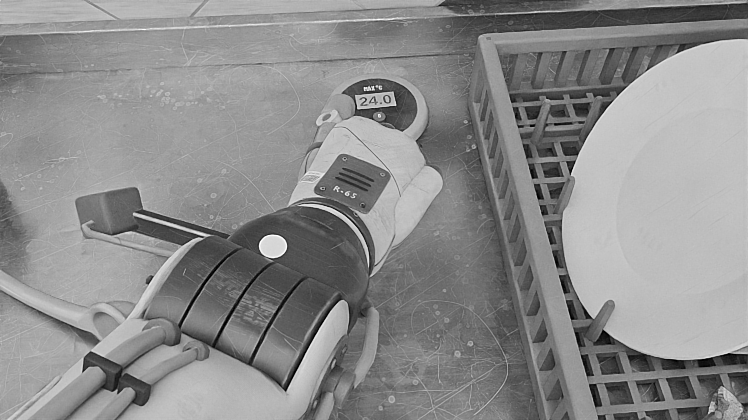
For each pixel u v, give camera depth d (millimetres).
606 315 615
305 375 275
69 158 791
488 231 740
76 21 830
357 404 634
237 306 280
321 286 302
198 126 819
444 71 874
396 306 690
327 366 287
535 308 647
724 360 661
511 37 762
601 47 777
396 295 696
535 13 849
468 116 832
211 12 840
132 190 365
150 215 365
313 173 419
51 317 680
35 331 671
